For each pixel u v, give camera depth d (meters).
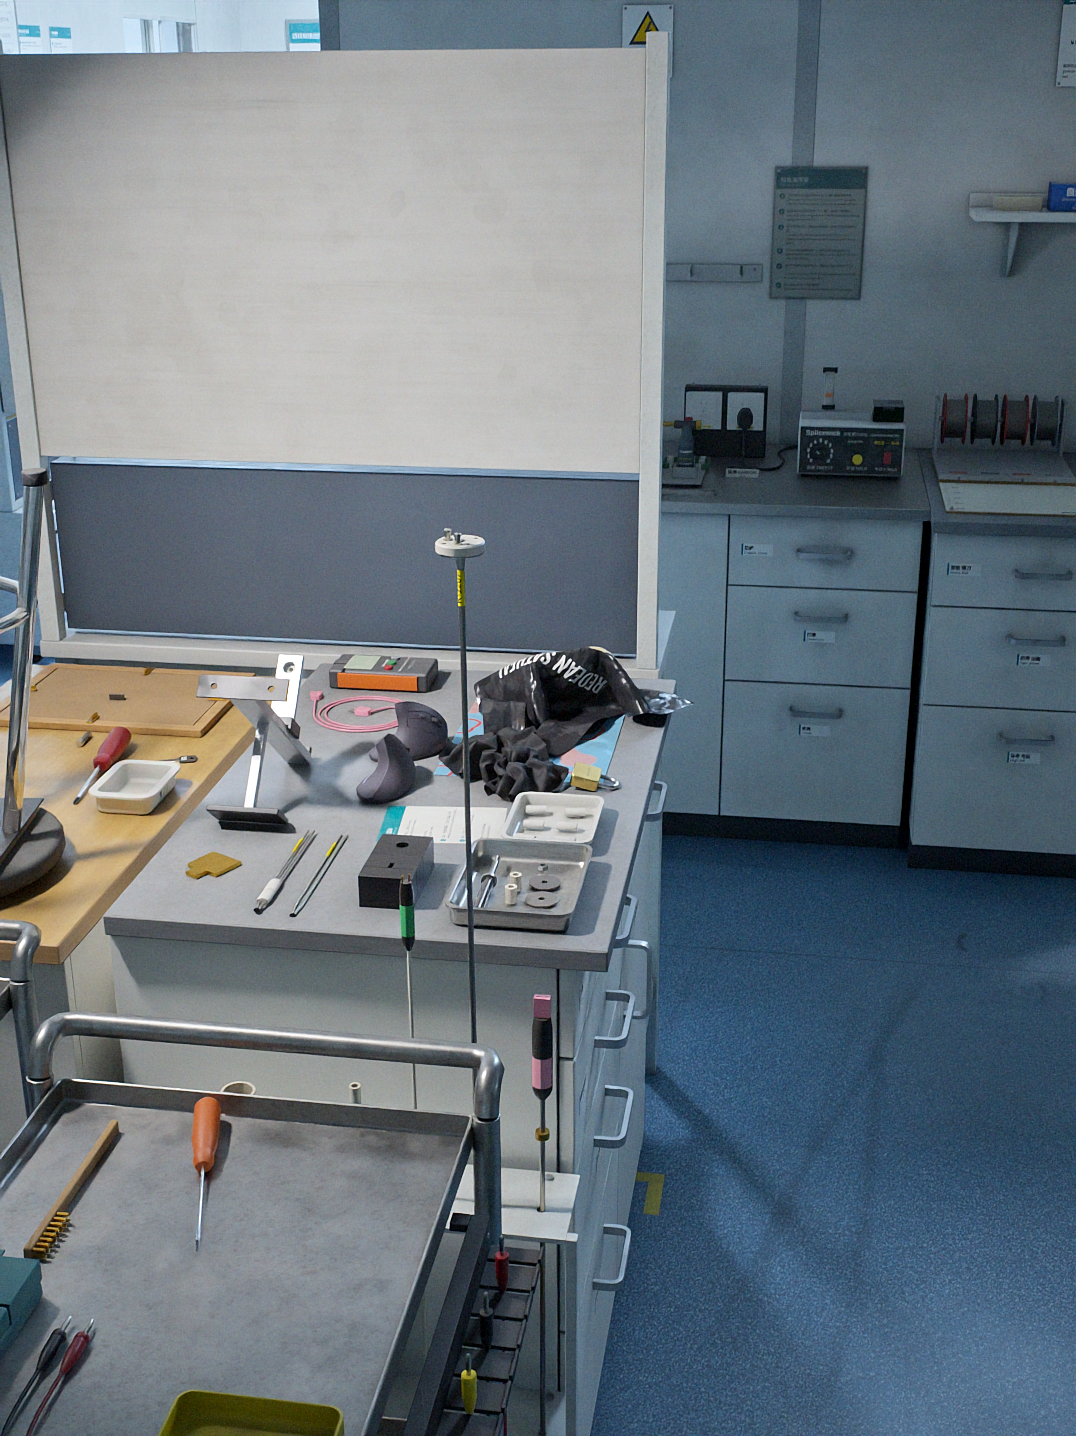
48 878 1.983
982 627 3.634
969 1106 3.022
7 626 1.839
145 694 2.543
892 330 4.142
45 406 2.591
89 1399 1.200
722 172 4.077
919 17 3.890
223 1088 1.801
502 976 1.788
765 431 4.107
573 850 1.934
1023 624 3.617
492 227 2.389
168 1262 1.339
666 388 4.280
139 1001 1.874
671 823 4.098
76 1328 1.269
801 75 3.972
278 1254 1.347
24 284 2.529
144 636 2.743
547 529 2.556
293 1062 1.869
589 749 2.268
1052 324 4.077
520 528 2.563
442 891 1.878
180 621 2.708
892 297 4.115
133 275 2.497
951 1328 2.488
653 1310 2.528
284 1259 1.341
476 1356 1.310
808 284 4.132
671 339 4.235
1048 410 3.988
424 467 2.597
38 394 2.586
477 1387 1.279
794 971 3.481
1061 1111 3.006
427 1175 1.442
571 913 1.777
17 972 1.732
